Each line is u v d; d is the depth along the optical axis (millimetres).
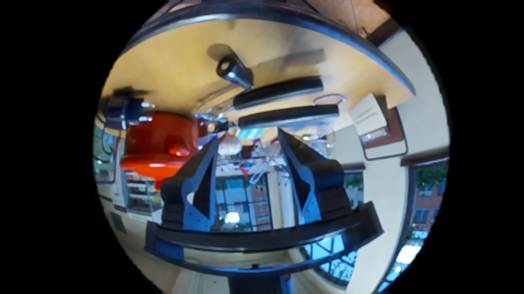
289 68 146
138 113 108
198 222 77
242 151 646
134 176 1832
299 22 77
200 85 151
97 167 191
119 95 79
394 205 616
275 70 148
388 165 708
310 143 352
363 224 56
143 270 916
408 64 376
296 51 116
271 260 2723
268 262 2655
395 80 140
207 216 97
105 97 61
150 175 182
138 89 103
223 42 92
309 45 106
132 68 66
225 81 156
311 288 1464
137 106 106
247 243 56
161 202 2197
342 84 182
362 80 163
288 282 87
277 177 3134
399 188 597
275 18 73
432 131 329
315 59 129
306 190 108
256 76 157
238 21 72
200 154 103
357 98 229
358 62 123
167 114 187
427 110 344
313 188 72
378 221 54
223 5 56
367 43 97
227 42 93
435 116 283
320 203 67
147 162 145
